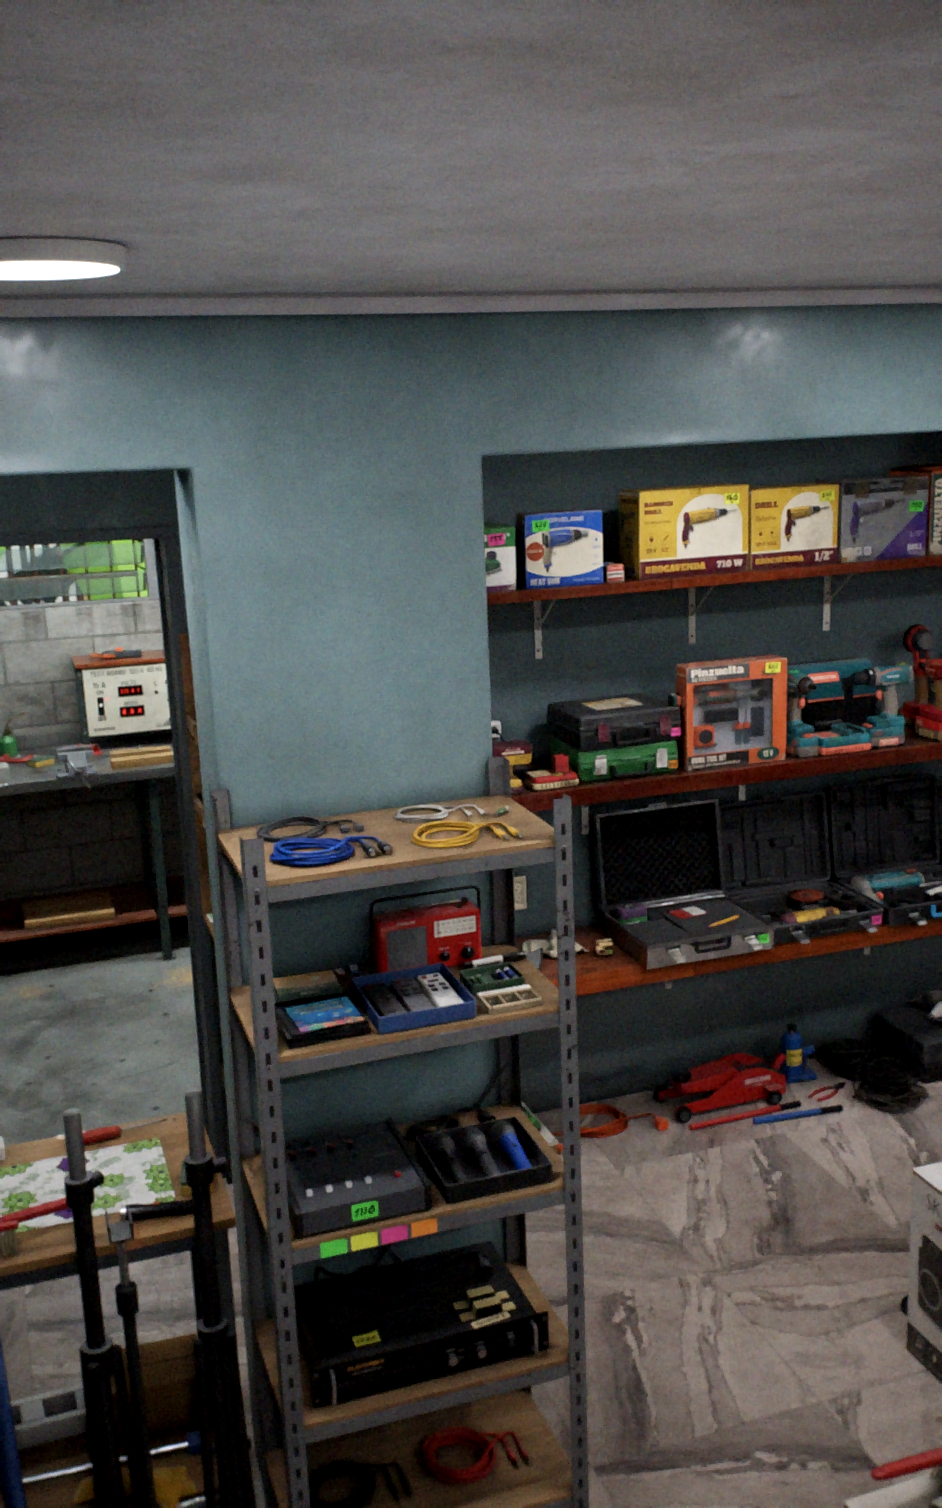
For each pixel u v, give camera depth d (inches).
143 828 278.41
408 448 111.46
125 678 263.30
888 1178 178.91
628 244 80.65
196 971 183.73
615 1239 167.95
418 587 113.92
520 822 110.91
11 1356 150.97
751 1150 186.52
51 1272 109.98
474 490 113.83
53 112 40.65
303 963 117.18
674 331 116.73
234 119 42.69
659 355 116.73
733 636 193.25
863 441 193.70
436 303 109.34
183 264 82.99
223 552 108.49
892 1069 198.87
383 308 108.29
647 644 189.31
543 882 191.33
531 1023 108.37
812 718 189.41
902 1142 187.31
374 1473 119.91
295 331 107.04
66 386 102.61
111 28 32.00
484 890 121.16
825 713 190.49
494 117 43.78
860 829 204.07
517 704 184.95
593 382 115.37
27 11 30.23
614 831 191.85
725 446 187.25
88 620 268.84
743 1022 206.22
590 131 46.63
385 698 114.90
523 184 57.29
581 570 168.08
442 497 113.08
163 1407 125.95
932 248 90.14
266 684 111.56
